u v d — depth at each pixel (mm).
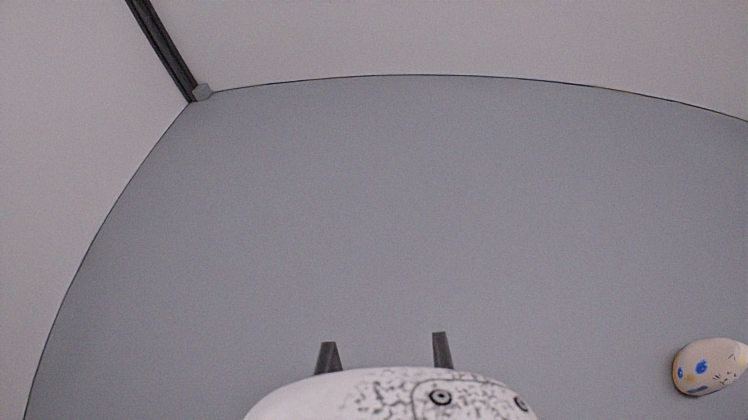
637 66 224
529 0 216
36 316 201
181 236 248
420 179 232
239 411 159
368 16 269
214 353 183
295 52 320
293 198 246
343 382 58
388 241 208
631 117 230
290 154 277
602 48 226
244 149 296
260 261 218
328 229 222
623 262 164
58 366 191
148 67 317
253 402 161
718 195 167
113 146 291
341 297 192
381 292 189
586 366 138
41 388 178
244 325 191
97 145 270
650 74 224
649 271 156
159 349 190
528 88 273
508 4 225
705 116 214
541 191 206
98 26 234
